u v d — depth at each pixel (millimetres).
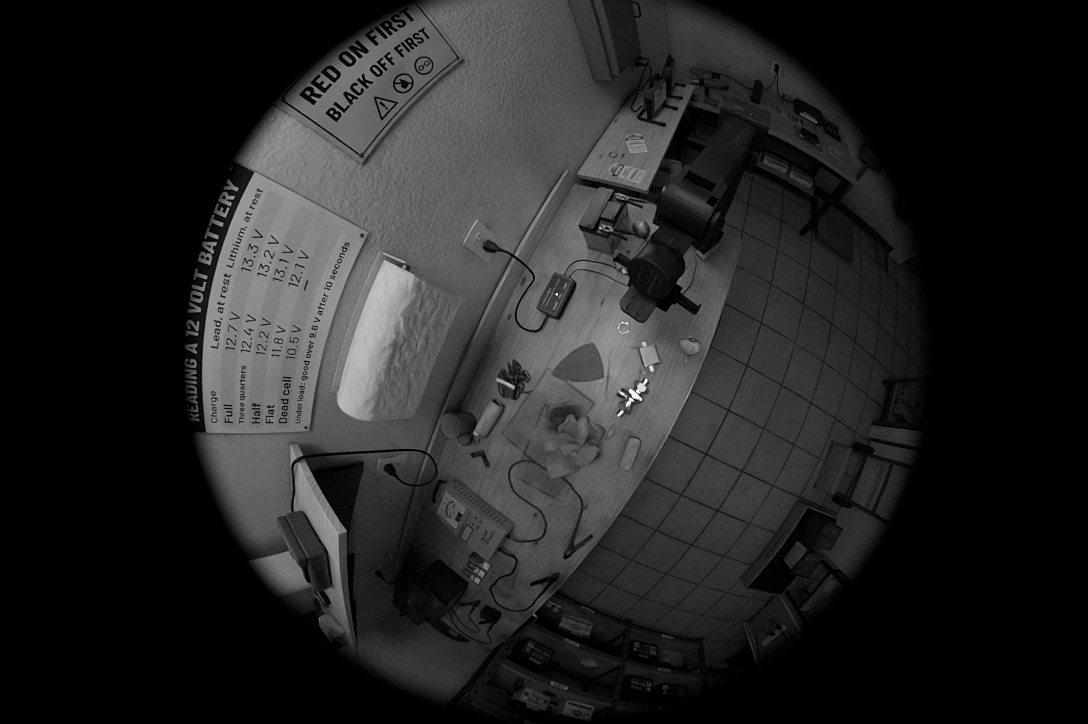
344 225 293
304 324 293
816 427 1100
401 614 613
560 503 689
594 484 670
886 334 894
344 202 274
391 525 701
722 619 1000
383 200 337
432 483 831
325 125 164
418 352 429
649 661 860
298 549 193
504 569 706
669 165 1031
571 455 644
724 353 1389
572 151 732
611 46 407
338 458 438
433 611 578
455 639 857
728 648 853
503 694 560
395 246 410
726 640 901
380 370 365
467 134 398
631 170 757
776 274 1313
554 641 932
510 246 729
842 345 1084
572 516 673
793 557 818
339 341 376
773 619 681
